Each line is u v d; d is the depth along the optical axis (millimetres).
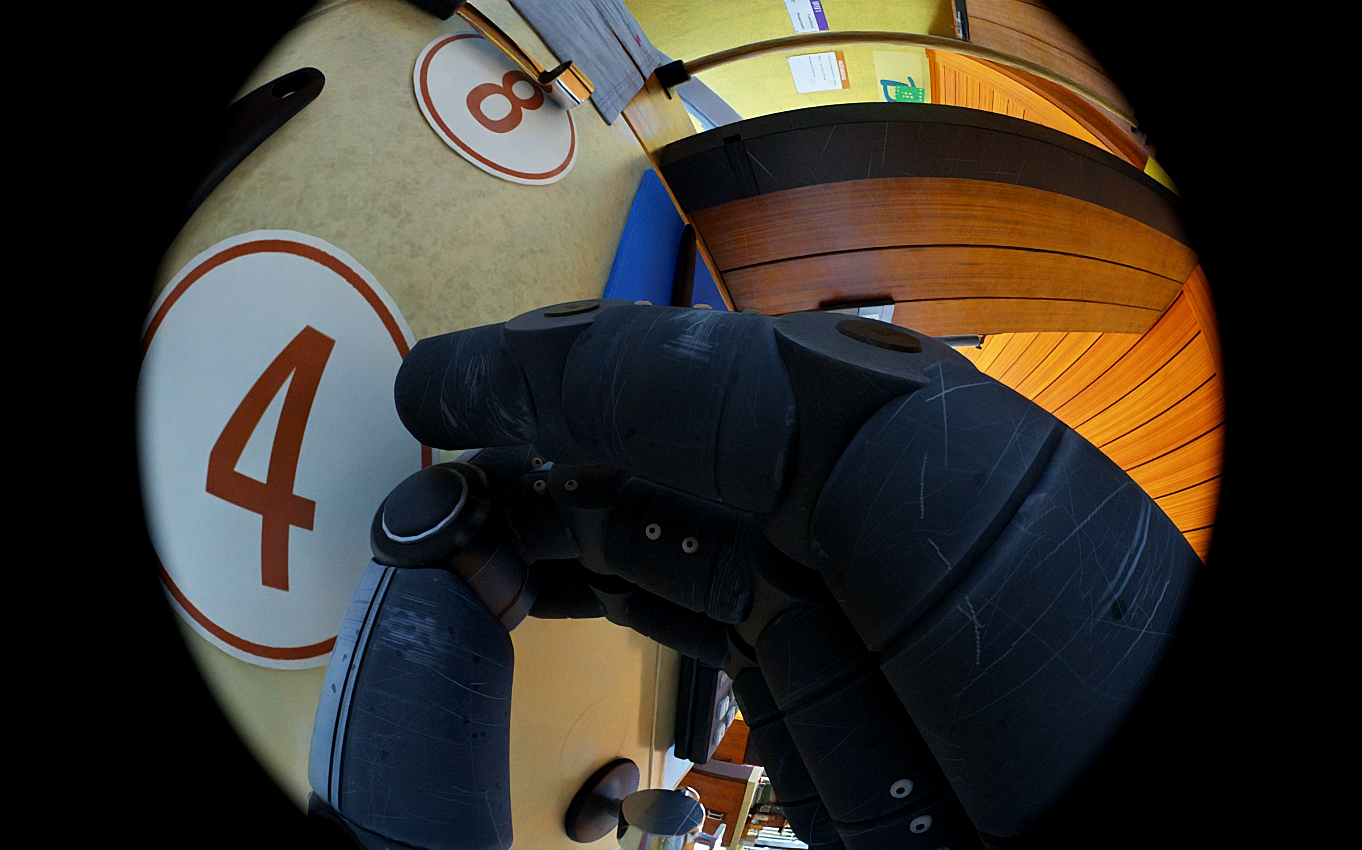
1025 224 160
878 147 163
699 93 486
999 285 260
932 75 500
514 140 86
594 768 88
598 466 59
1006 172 117
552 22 79
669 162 217
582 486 54
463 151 66
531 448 62
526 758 61
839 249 301
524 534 52
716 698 167
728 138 201
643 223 181
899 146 154
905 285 325
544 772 64
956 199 186
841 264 322
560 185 116
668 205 222
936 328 388
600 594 66
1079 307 199
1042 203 122
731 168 217
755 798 1238
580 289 132
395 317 57
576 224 129
